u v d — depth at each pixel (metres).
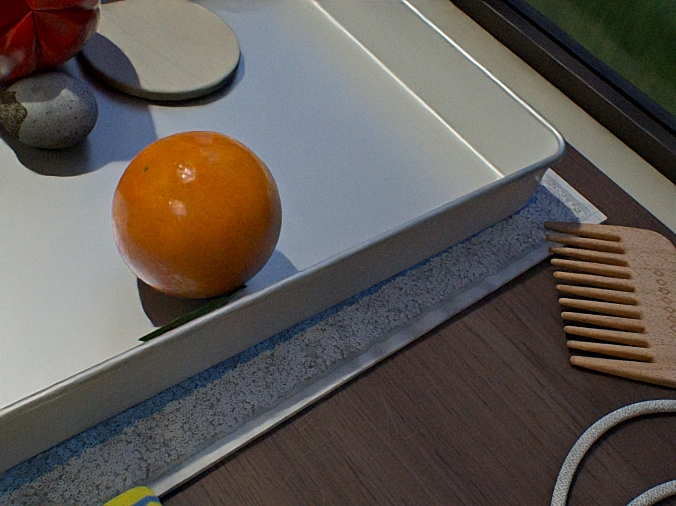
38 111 0.423
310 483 0.364
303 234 0.454
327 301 0.415
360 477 0.371
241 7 0.585
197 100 0.508
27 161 0.443
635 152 0.910
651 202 0.854
